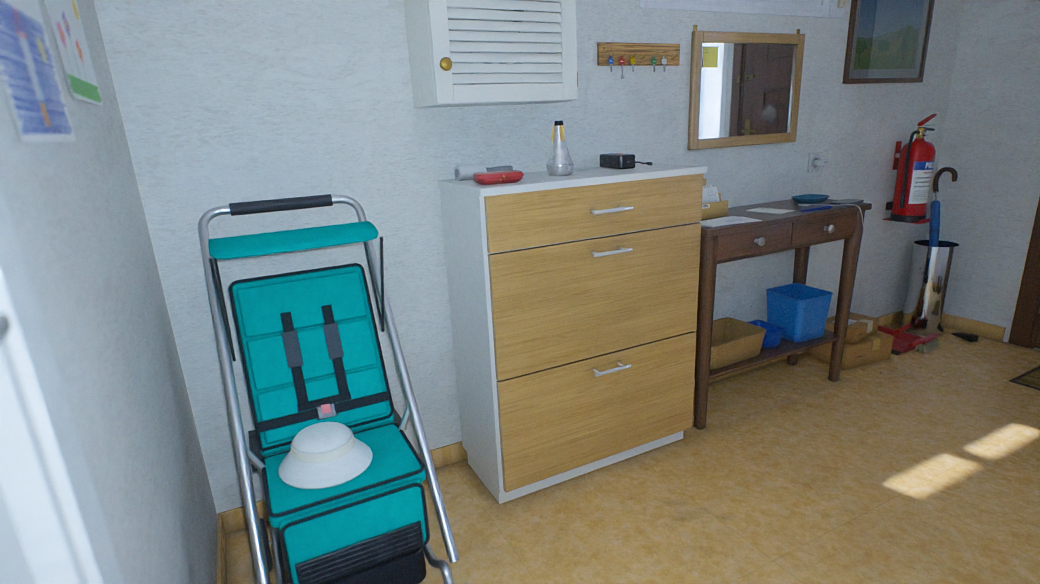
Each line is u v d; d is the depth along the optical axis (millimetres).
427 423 2018
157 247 1520
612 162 1924
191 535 1270
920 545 1593
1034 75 2628
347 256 1752
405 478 1268
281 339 1431
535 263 1643
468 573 1573
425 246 1858
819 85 2500
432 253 1875
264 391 1401
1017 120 2713
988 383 2490
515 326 1663
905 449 2042
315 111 1615
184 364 1618
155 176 1481
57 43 924
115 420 845
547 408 1788
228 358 1351
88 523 617
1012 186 2775
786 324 2481
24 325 549
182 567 1112
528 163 1954
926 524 1672
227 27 1474
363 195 1730
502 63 1722
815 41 2426
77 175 899
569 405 1826
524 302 1657
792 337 2467
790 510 1759
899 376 2596
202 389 1655
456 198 1696
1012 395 2379
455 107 1794
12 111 656
